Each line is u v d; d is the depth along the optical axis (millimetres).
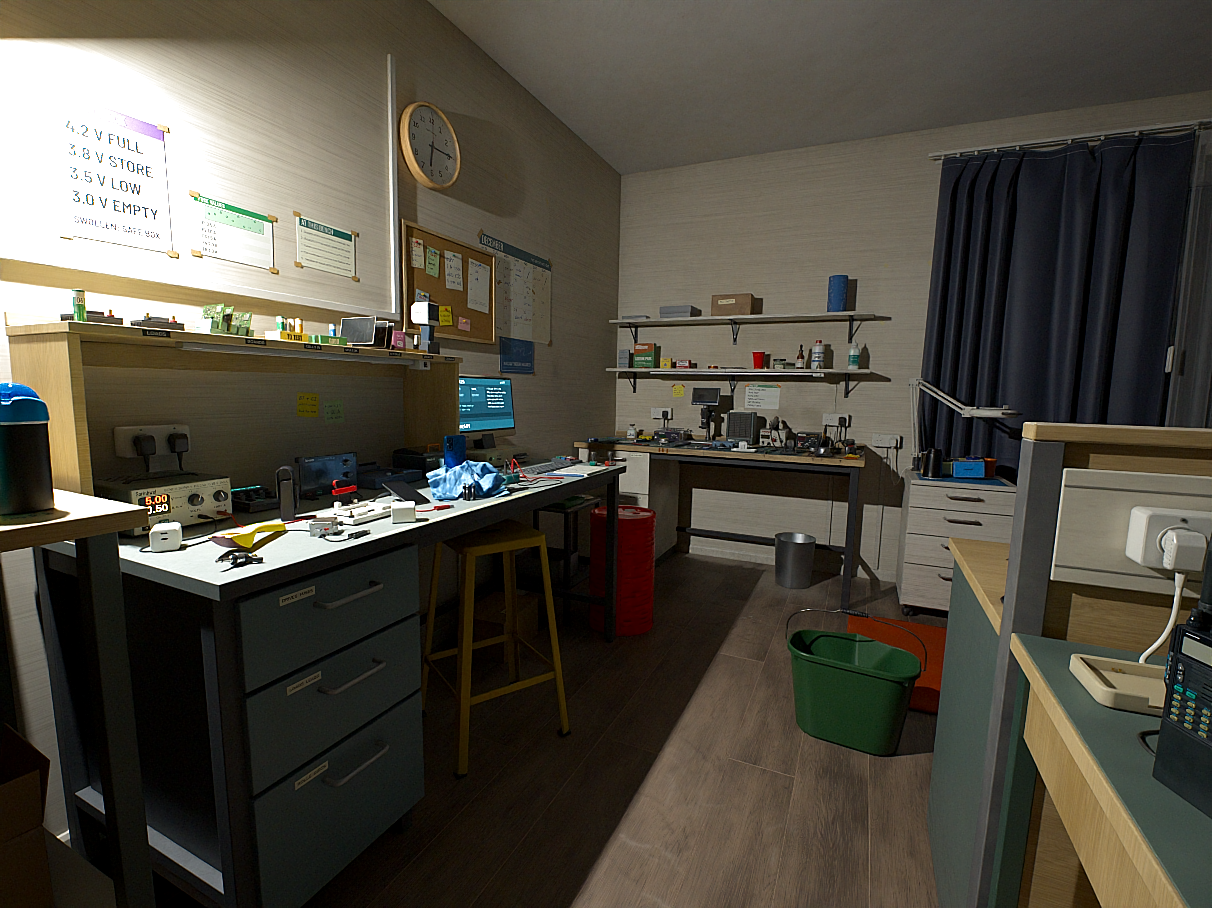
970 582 1081
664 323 3648
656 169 3623
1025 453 787
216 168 1441
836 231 3216
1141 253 2582
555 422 3157
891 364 3165
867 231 3148
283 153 1604
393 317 2006
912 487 2634
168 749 1039
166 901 1143
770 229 3367
